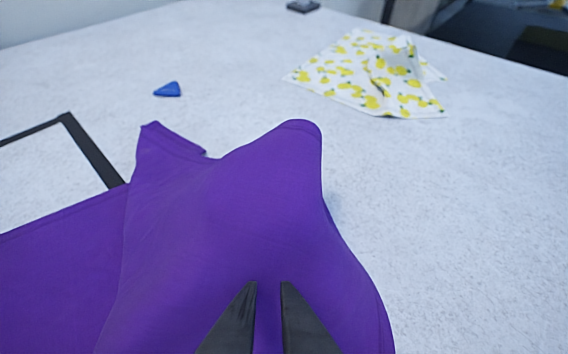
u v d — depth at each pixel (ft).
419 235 0.731
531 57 4.098
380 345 0.550
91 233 0.738
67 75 1.344
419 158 0.930
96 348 0.453
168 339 0.446
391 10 4.182
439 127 1.044
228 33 1.693
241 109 1.135
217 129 1.046
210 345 0.304
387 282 0.647
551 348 0.554
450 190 0.834
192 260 0.460
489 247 0.706
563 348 0.554
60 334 0.574
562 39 4.091
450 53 1.479
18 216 0.781
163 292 0.453
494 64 1.389
